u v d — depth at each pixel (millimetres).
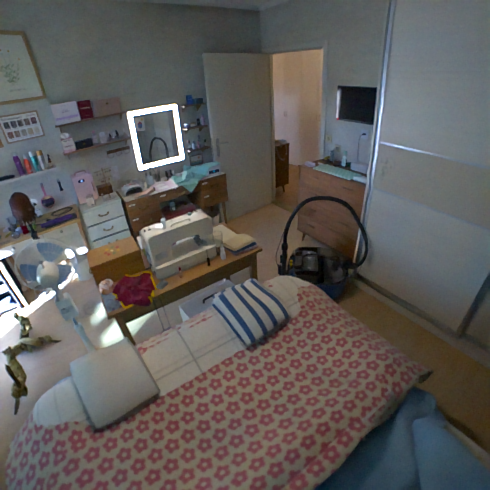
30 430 969
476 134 1295
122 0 2109
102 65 2263
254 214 3838
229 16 2703
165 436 963
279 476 758
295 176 5092
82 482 817
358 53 2183
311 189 2712
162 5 2304
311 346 1308
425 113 1474
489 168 1298
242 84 2995
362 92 2208
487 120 1232
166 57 2555
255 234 3379
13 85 1940
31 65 1953
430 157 1552
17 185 2259
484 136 1268
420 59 1374
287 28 2665
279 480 751
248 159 3502
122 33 2232
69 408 999
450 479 722
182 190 2843
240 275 2729
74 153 2458
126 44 2294
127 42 2291
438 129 1448
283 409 1025
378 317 2139
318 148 4992
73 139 2399
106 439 942
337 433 861
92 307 2422
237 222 3668
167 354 1225
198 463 872
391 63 1513
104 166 2686
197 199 3151
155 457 894
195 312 1907
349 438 837
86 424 979
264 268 2801
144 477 833
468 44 1181
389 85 1583
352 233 2477
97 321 2270
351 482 797
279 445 845
